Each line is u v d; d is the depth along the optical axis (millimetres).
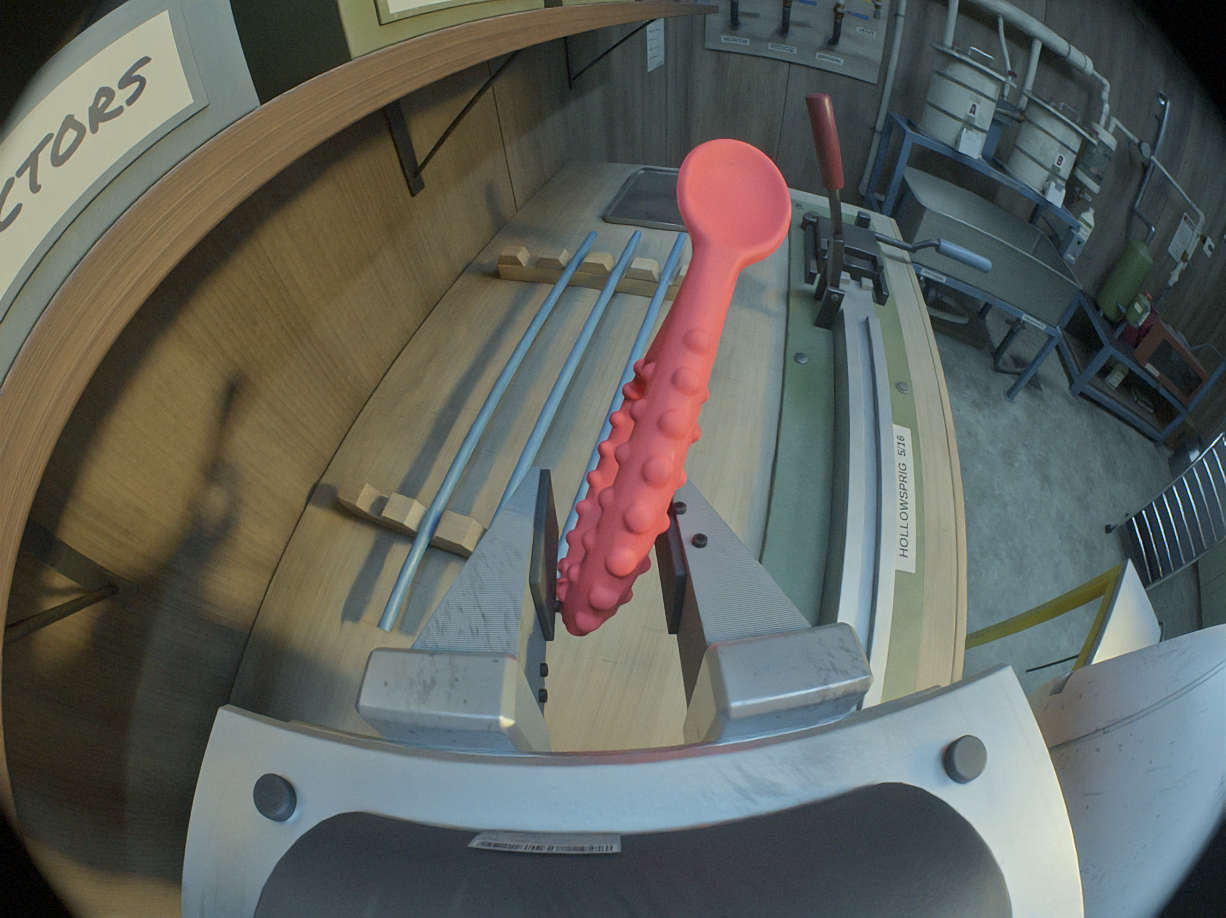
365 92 79
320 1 51
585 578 81
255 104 56
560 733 277
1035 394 1523
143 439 187
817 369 416
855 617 261
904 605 295
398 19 76
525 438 401
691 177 91
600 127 821
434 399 432
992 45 713
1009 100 908
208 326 226
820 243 472
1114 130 546
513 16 115
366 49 75
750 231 94
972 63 640
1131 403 1347
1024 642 999
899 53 1041
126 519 177
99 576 146
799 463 364
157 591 206
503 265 506
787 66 1348
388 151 339
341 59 73
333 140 268
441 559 346
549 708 286
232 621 291
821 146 291
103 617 148
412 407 428
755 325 464
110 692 139
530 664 69
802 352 428
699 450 386
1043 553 1143
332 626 317
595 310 433
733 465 378
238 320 253
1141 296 883
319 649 306
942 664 275
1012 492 1283
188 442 231
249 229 231
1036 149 779
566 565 105
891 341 437
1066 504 1226
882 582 271
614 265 485
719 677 53
